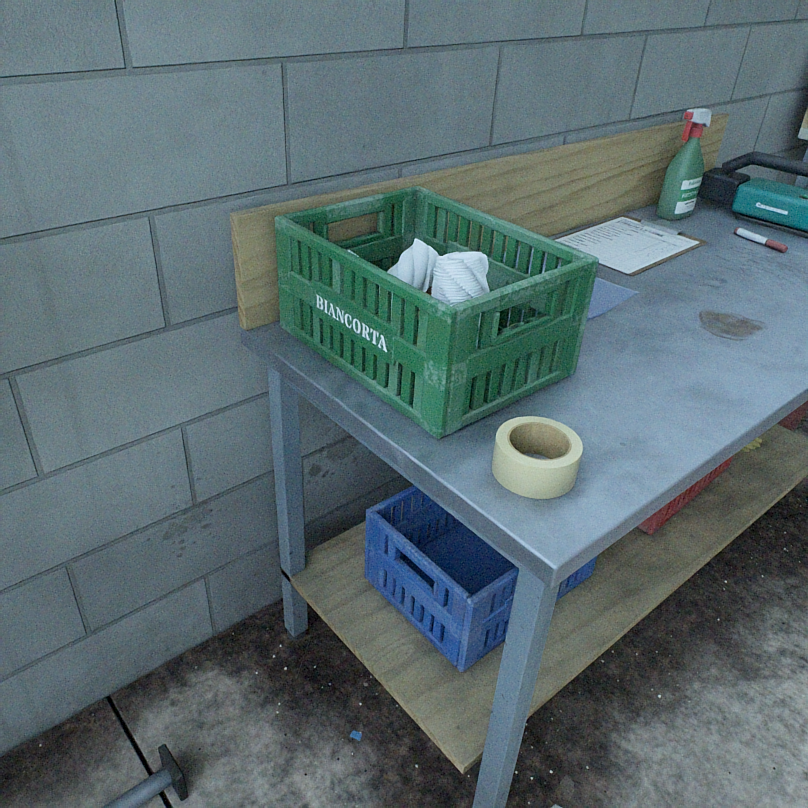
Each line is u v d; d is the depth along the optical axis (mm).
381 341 1000
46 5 890
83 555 1307
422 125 1368
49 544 1249
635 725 1515
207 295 1229
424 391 961
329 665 1602
